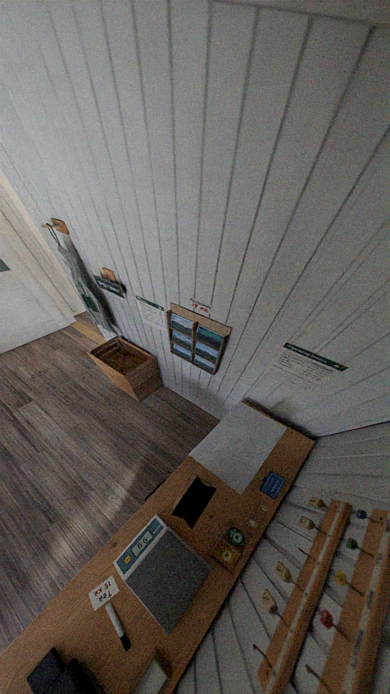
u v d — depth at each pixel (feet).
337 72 0.966
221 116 1.310
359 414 2.608
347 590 1.388
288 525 2.486
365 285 1.533
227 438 3.519
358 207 1.253
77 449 5.849
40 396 6.995
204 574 2.297
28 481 5.289
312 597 1.481
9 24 1.634
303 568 1.709
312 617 1.440
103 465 5.581
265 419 3.772
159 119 1.517
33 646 2.059
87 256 3.709
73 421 6.414
